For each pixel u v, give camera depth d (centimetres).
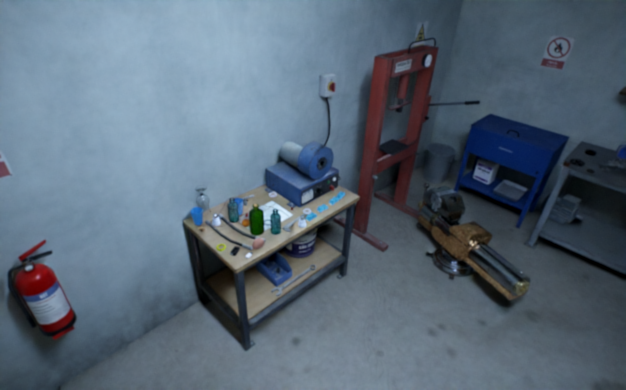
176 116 195.5
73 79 154.9
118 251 203.8
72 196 174.1
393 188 410.3
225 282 254.2
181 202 220.8
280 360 231.5
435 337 249.9
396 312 266.5
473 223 288.4
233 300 241.3
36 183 161.1
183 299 255.9
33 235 169.0
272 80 232.4
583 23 305.0
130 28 162.3
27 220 164.6
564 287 293.5
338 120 298.7
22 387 196.9
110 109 170.2
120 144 180.2
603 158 304.7
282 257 261.2
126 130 179.5
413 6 308.0
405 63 263.3
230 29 197.0
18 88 143.3
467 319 263.5
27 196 160.7
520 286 243.9
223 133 222.2
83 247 188.3
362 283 289.2
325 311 265.0
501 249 329.6
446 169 412.1
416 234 343.3
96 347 219.9
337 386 218.8
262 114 238.1
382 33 293.0
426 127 424.0
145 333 243.5
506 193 370.0
